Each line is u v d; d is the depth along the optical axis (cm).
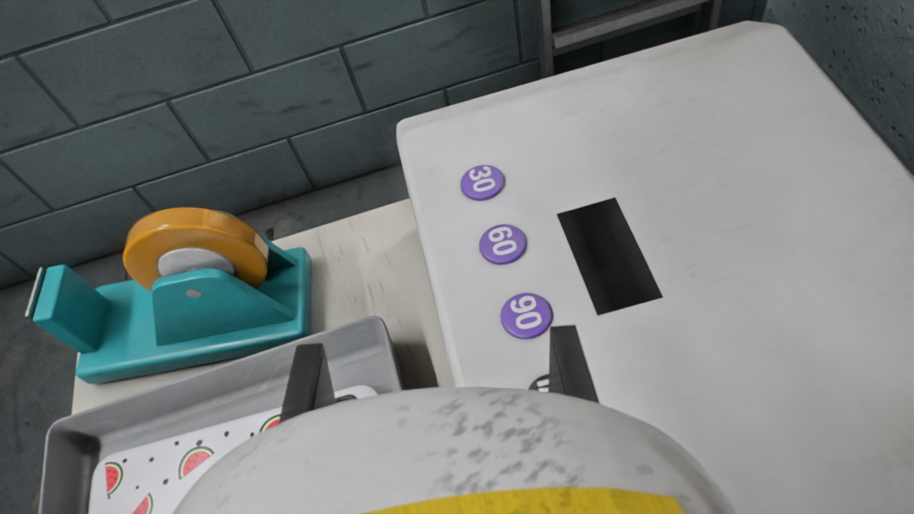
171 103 145.1
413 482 6.4
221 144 156.9
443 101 163.0
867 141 27.3
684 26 162.8
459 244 28.1
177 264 34.3
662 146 29.1
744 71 30.7
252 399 36.8
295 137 160.7
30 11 121.9
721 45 31.9
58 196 157.2
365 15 139.2
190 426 36.6
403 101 160.5
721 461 21.5
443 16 144.0
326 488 6.5
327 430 7.3
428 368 36.3
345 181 176.8
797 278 24.5
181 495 33.1
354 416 7.4
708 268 25.4
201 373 35.2
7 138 141.6
